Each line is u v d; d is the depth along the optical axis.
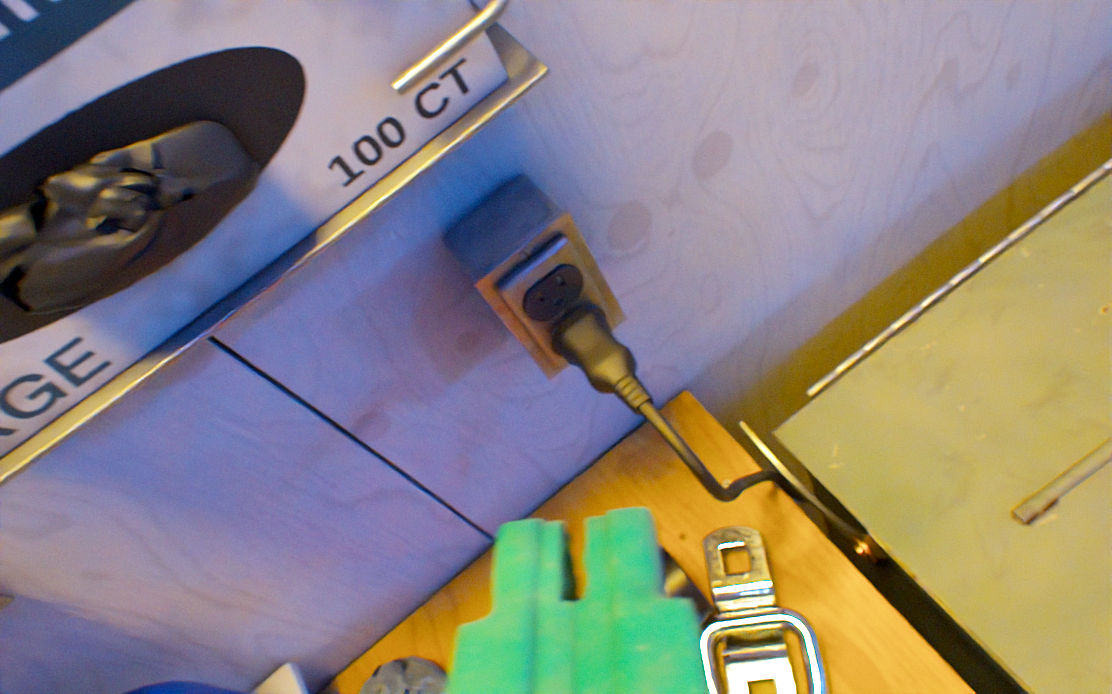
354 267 0.420
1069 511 0.542
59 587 0.454
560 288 0.428
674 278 0.573
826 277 0.684
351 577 0.590
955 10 0.552
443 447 0.553
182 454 0.439
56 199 0.236
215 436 0.443
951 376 0.601
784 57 0.493
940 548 0.553
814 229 0.628
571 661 0.113
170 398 0.413
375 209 0.295
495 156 0.423
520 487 0.636
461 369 0.513
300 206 0.288
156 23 0.232
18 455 0.291
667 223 0.531
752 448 0.821
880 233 0.684
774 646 0.547
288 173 0.278
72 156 0.242
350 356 0.457
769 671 0.539
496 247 0.413
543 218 0.412
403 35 0.269
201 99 0.250
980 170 0.704
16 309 0.262
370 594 0.617
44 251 0.240
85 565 0.453
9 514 0.409
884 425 0.600
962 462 0.573
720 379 0.699
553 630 0.118
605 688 0.107
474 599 0.645
